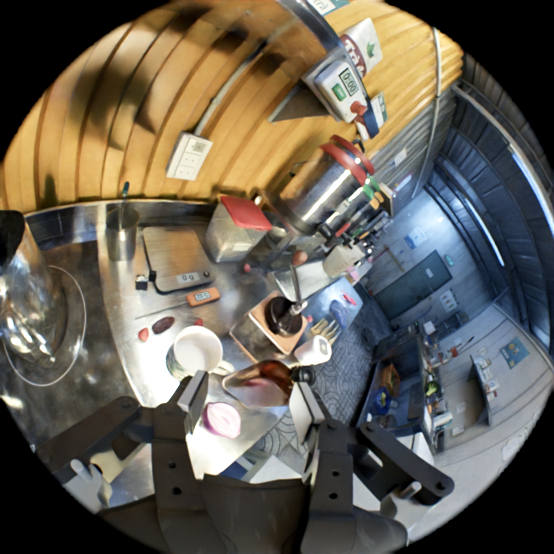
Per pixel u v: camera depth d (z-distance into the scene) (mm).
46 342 81
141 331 266
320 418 65
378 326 3311
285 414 1142
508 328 776
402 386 1896
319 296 776
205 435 234
